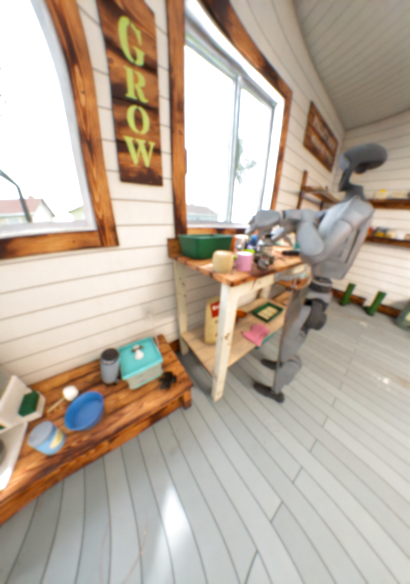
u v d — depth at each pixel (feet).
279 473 1.793
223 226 3.278
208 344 3.198
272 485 1.682
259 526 1.362
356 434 2.120
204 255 2.207
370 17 2.289
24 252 1.524
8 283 1.556
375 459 1.799
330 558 1.203
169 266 2.868
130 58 1.337
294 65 2.607
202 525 1.375
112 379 2.099
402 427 2.114
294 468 1.829
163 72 1.589
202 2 1.489
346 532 1.310
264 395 2.857
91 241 1.919
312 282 2.029
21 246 1.487
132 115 1.602
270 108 3.024
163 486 1.682
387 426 2.156
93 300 2.272
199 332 3.544
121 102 1.484
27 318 1.802
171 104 1.771
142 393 2.129
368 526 1.340
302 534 1.303
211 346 3.137
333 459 1.867
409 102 3.571
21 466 1.231
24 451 1.335
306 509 1.454
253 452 2.046
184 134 2.038
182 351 3.770
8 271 1.520
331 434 2.173
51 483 1.467
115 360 1.878
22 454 1.311
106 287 2.321
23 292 1.685
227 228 3.293
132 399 2.038
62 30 1.055
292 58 2.512
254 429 2.340
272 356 3.815
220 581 1.112
